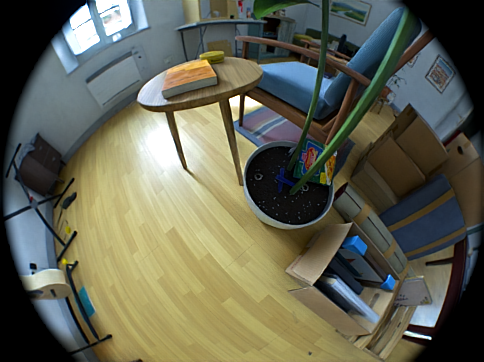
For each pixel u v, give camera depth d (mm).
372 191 621
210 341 366
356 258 358
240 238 593
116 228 572
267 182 424
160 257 535
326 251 359
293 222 374
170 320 398
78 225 537
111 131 947
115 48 537
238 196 678
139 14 417
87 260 449
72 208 584
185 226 608
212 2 617
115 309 357
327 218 632
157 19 569
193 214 634
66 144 709
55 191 631
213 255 557
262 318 432
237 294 484
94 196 646
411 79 793
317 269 324
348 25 974
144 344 291
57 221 503
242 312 446
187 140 836
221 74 290
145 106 241
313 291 285
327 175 386
